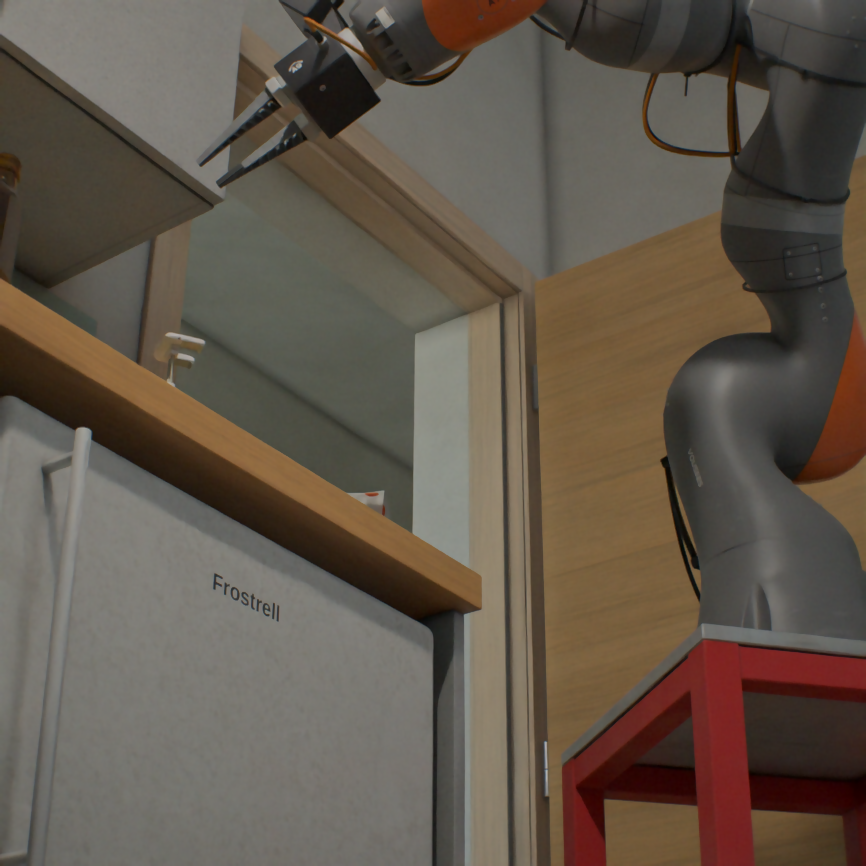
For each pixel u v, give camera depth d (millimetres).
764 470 1719
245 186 3016
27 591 1163
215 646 1316
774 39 1703
